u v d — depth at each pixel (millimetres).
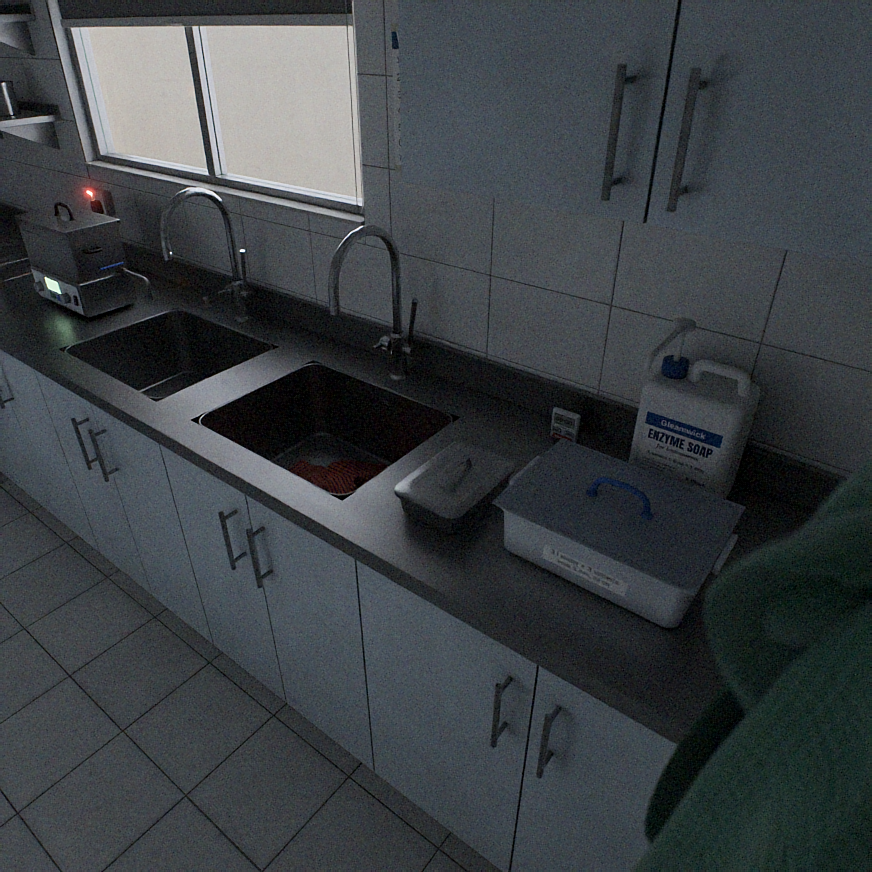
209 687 1968
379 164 1576
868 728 243
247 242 2015
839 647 249
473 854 1573
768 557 202
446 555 1166
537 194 1006
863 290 1071
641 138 878
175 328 2153
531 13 894
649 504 1076
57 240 1939
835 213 778
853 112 725
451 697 1254
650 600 1014
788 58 740
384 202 1617
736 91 786
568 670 976
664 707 908
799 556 197
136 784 1712
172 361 2186
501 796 1302
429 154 1095
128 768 1749
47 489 2380
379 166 1579
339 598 1358
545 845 1280
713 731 414
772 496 1305
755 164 808
